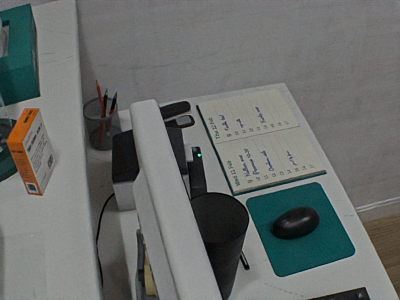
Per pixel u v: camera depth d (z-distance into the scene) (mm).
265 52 1249
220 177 1100
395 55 1347
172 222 470
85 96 1220
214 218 848
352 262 931
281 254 950
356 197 1791
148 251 511
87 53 1135
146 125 565
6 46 796
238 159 1117
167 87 1260
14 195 633
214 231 871
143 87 1243
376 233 1859
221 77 1275
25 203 623
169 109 1176
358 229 985
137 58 1178
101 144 1184
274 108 1233
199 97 1294
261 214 1020
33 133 592
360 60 1333
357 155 1621
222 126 1194
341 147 1573
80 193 632
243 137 1173
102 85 1209
